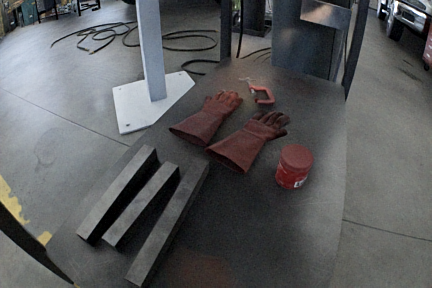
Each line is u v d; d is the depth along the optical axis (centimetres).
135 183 64.2
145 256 45.4
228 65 122.8
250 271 46.8
